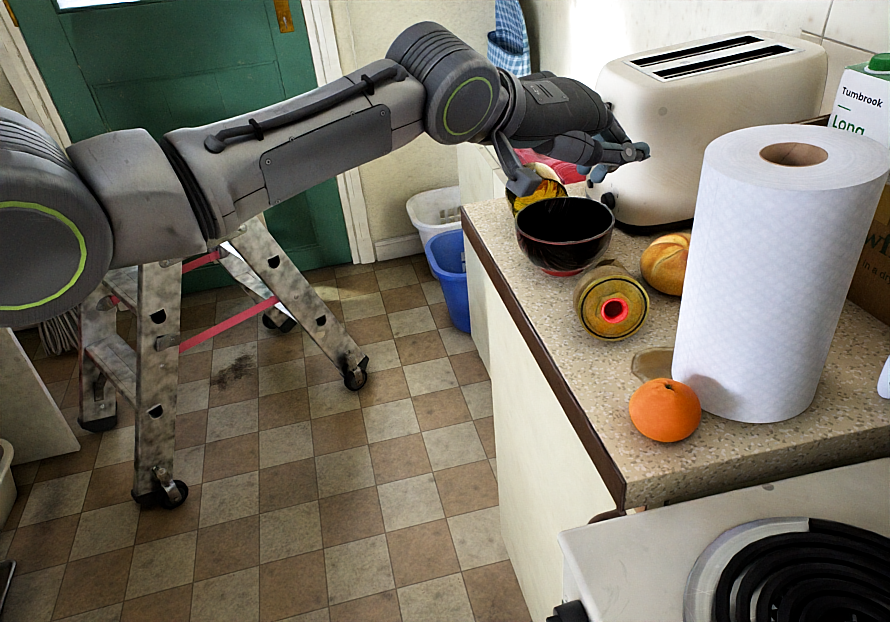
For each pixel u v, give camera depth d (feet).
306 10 7.095
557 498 3.095
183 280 8.524
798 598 1.615
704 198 1.827
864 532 1.734
